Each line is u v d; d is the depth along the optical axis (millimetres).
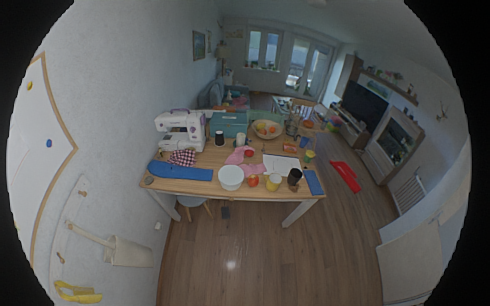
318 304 728
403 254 536
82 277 173
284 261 1106
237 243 1234
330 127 2903
